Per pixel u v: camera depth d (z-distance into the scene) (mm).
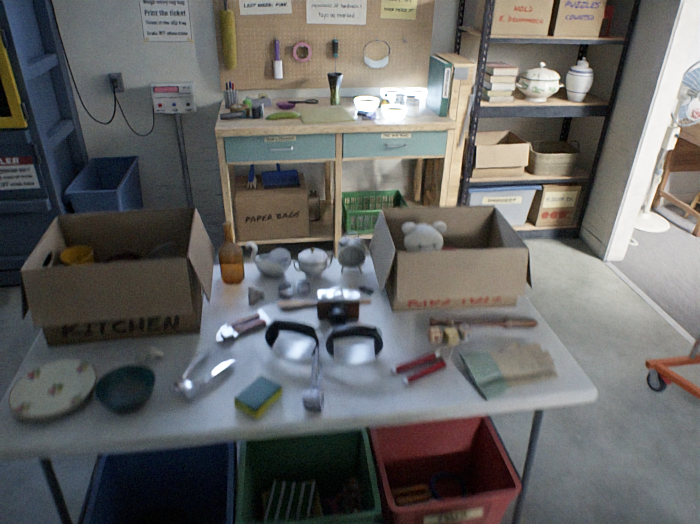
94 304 1349
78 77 3044
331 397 1288
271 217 3077
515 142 3412
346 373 1363
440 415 1274
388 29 3134
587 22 2868
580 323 2780
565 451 2051
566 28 2866
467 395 1302
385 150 2902
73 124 3071
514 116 3087
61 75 2921
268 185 3100
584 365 2492
